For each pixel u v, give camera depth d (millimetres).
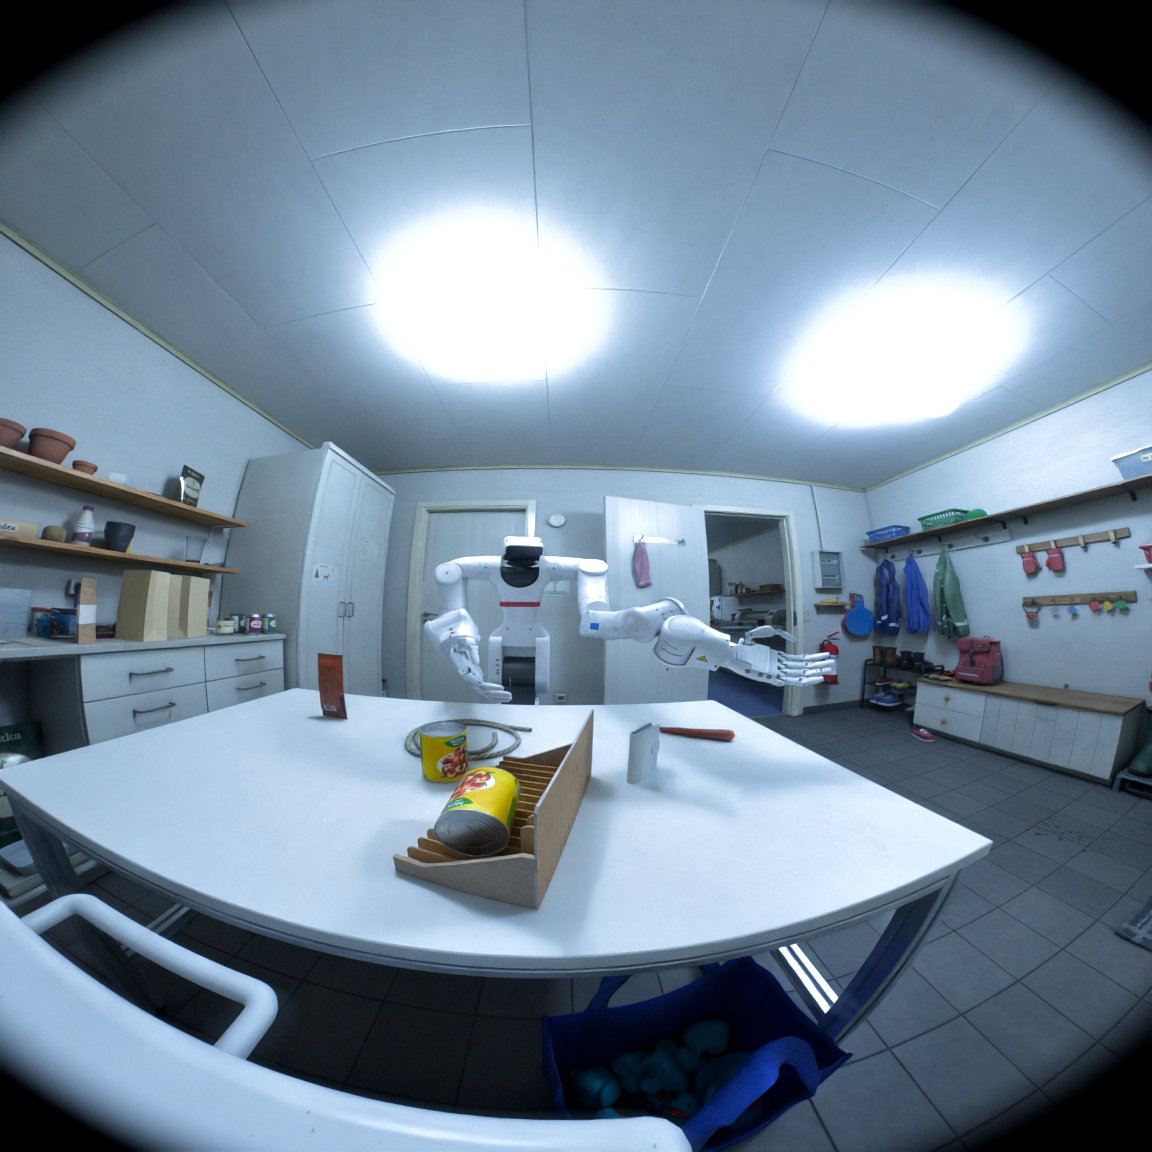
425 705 872
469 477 2537
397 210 512
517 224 608
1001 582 1333
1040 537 1067
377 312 937
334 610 1623
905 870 174
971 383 934
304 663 1362
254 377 1178
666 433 1985
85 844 131
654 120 261
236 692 1017
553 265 780
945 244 378
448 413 1765
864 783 359
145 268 421
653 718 796
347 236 571
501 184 464
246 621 1148
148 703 653
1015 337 580
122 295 474
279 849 230
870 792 332
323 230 527
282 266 622
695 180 422
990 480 1340
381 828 308
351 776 428
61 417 507
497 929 175
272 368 1146
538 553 1071
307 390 1375
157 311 612
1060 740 700
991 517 1268
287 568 1381
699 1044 176
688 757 547
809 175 329
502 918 188
